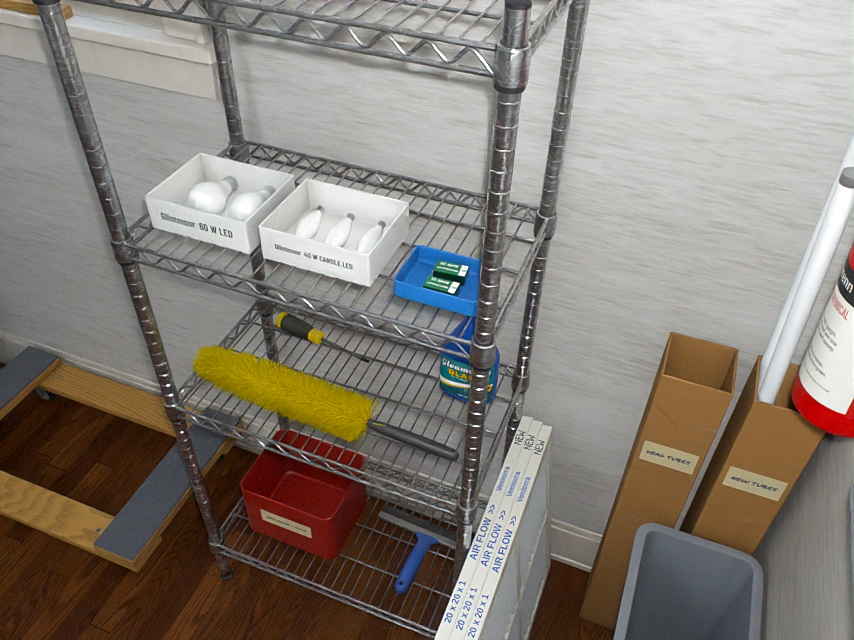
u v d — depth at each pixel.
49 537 1.812
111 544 1.630
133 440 2.039
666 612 1.457
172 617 1.669
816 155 0.990
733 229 1.101
